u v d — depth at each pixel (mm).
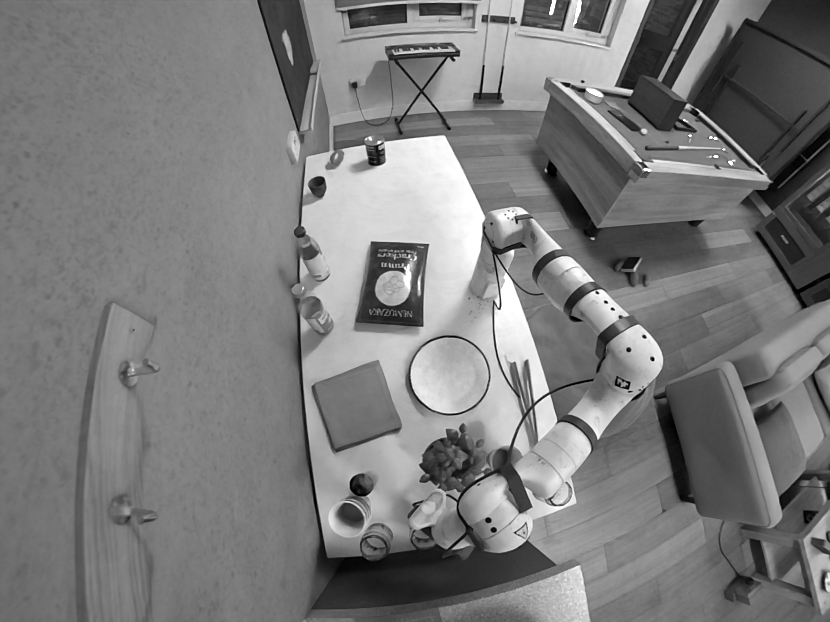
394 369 817
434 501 444
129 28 206
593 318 415
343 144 2507
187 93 368
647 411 1343
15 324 117
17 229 121
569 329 1360
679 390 1128
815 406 814
